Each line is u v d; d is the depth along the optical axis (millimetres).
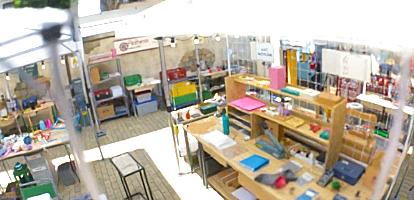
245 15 667
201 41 6579
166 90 2816
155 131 4650
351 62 1615
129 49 5598
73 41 3193
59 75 645
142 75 5952
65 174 2853
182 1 983
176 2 1039
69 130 697
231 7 710
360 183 1502
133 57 5728
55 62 629
